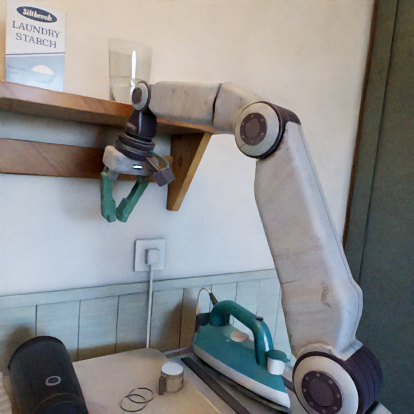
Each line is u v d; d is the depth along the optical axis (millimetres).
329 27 1196
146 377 741
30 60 640
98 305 901
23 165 754
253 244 1157
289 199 414
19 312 805
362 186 1323
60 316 855
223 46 991
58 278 845
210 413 646
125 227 916
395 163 1230
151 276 947
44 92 600
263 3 1041
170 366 721
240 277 1132
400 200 1216
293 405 719
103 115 676
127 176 878
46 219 812
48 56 652
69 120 807
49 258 828
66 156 796
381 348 1269
